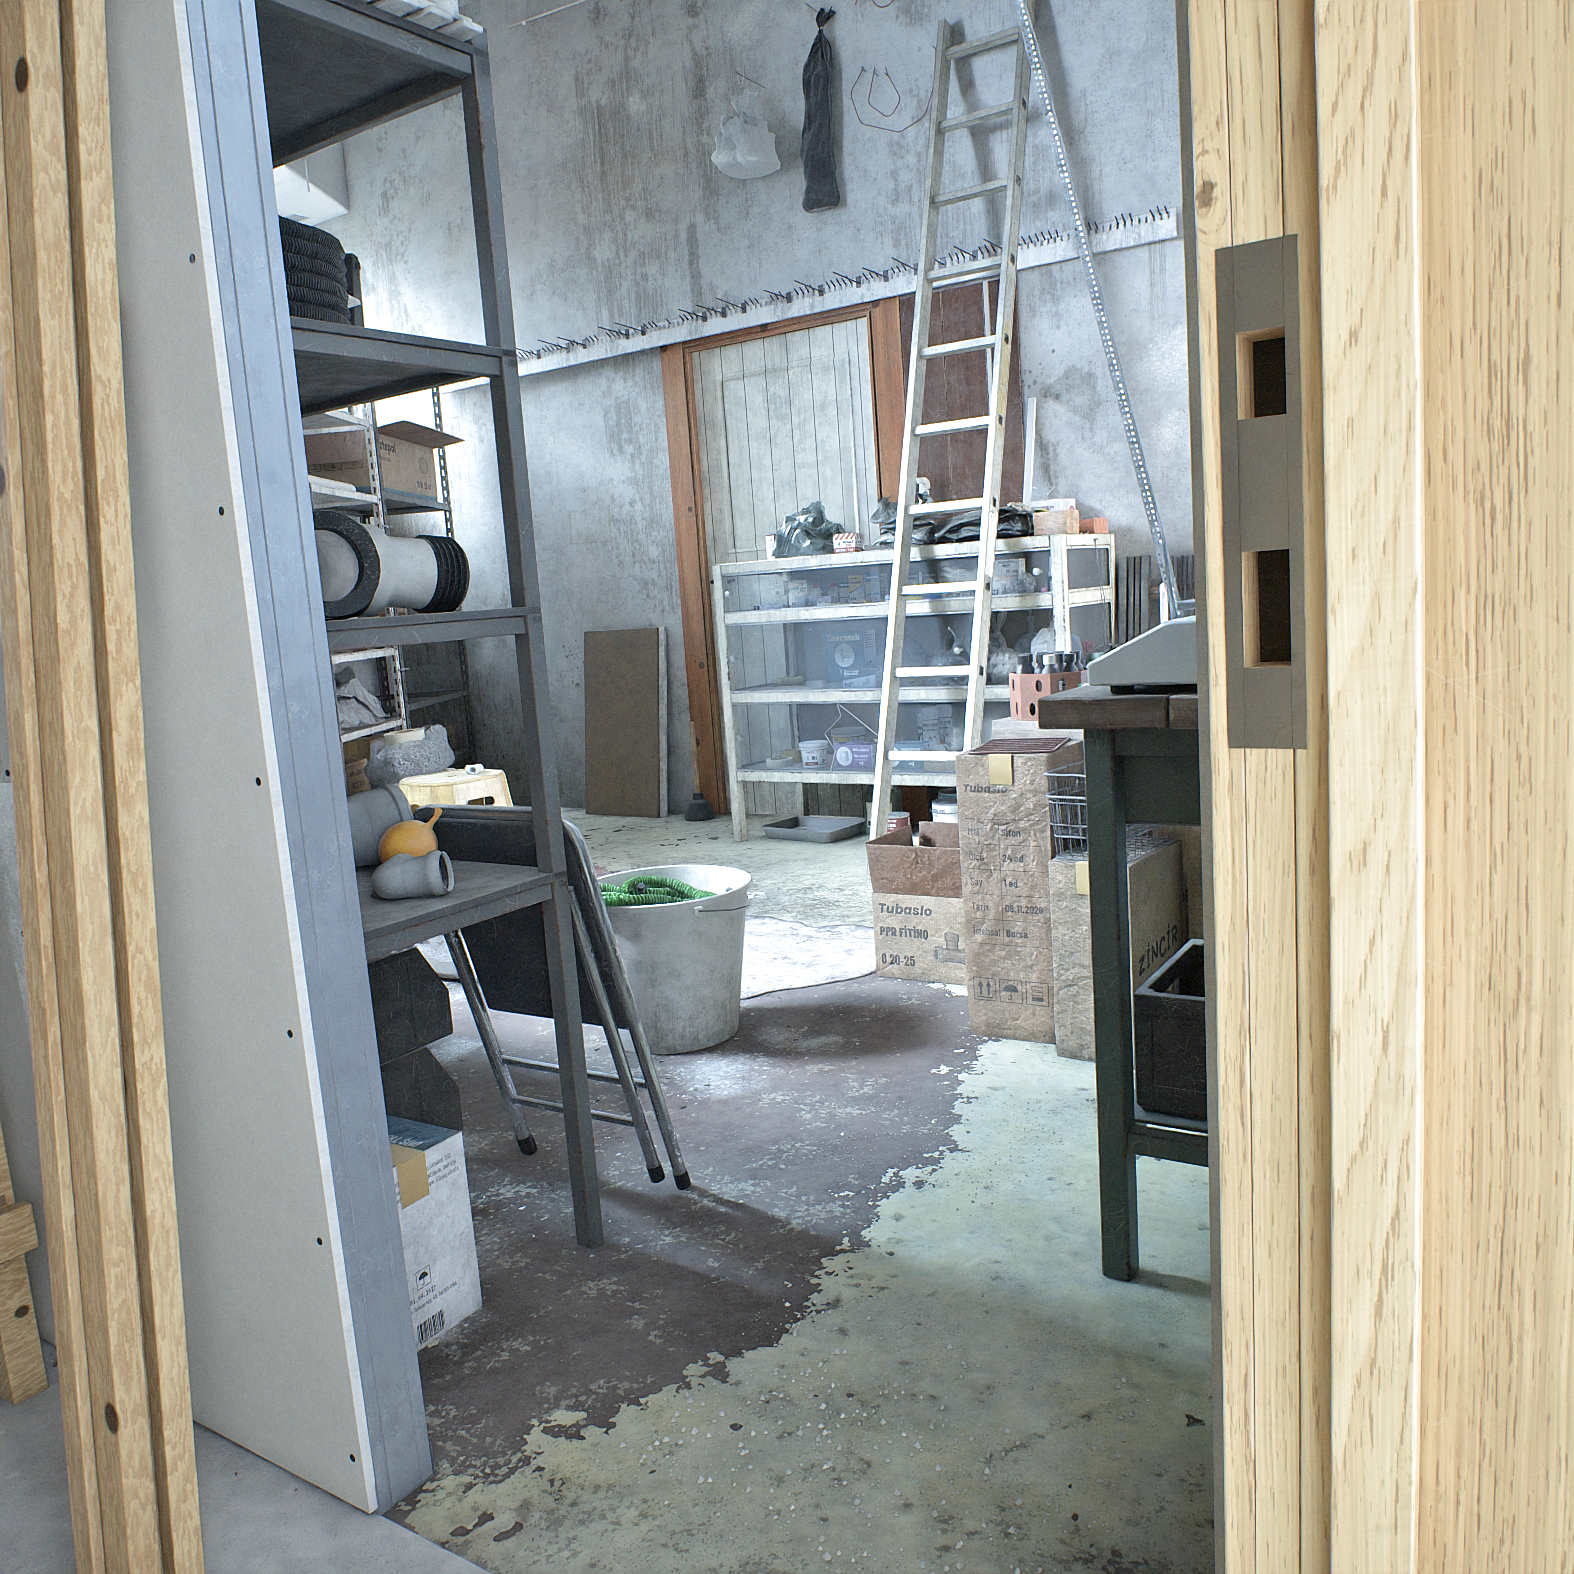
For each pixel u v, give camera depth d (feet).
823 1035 9.199
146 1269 3.956
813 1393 5.079
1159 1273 5.764
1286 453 1.491
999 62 14.834
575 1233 6.536
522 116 18.854
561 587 19.905
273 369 4.103
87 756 3.750
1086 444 15.005
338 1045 4.368
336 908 4.351
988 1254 6.042
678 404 18.075
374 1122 4.500
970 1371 5.149
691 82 17.167
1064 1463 4.567
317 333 4.966
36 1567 4.377
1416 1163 1.498
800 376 17.070
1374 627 1.431
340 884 4.362
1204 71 1.473
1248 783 1.578
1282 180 1.453
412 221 20.428
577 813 19.935
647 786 19.064
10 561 3.720
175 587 4.245
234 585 4.063
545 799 6.036
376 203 20.812
